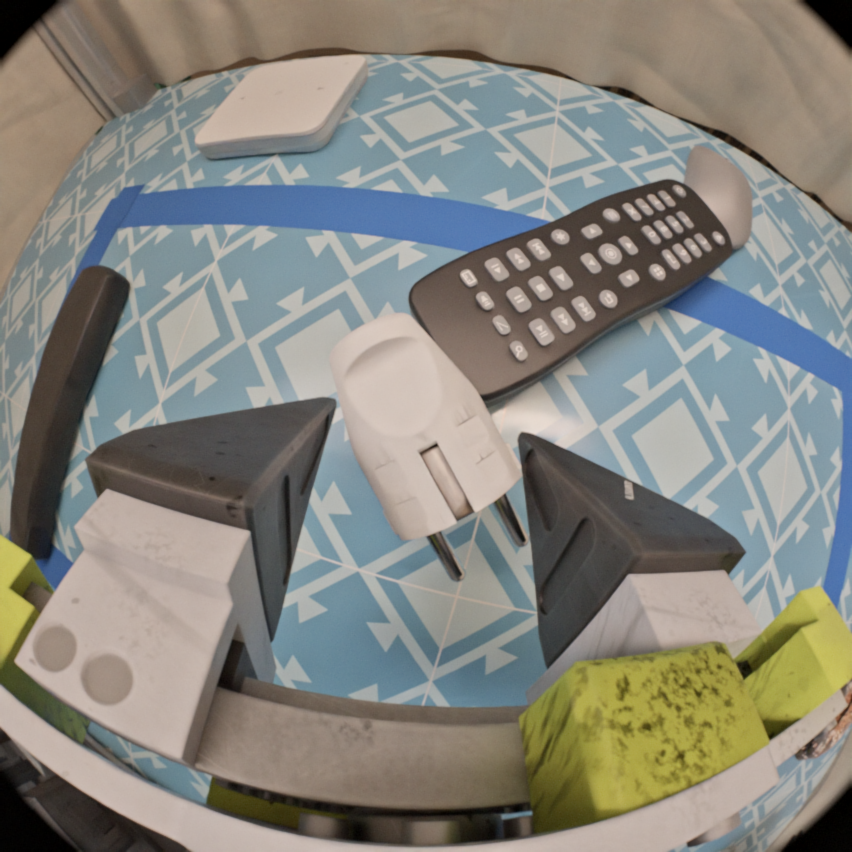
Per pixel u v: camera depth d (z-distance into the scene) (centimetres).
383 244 19.8
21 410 19.4
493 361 15.5
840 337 17.9
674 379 17.9
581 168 20.5
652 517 5.5
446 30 21.5
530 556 16.7
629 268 16.1
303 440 6.4
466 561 16.8
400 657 16.1
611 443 17.5
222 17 19.2
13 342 20.8
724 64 14.3
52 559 17.2
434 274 16.3
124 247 21.2
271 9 18.9
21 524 15.1
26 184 19.8
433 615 16.4
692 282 16.0
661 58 17.4
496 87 22.3
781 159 19.7
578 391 18.0
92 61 16.3
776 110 15.7
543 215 19.8
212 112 23.7
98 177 23.7
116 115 25.6
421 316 16.0
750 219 17.5
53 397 16.5
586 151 20.8
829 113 11.2
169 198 21.7
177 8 16.0
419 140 21.3
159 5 14.6
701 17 11.3
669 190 17.0
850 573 14.7
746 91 16.0
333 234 20.1
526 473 9.4
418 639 16.2
